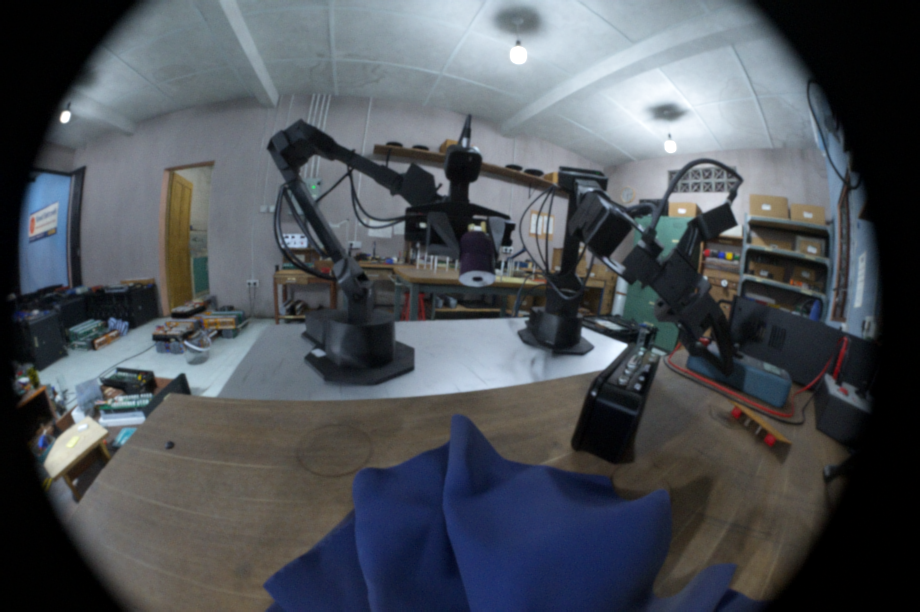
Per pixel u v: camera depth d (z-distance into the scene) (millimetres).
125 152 1585
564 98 2180
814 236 929
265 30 1172
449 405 228
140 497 60
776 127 876
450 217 329
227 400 177
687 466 130
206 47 1036
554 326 617
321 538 90
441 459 155
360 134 2949
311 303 3317
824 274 855
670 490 113
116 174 1611
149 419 117
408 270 1620
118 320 1656
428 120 3165
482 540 82
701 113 1566
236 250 2794
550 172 3955
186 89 1507
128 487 59
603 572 52
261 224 2838
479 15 1315
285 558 73
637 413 131
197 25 702
